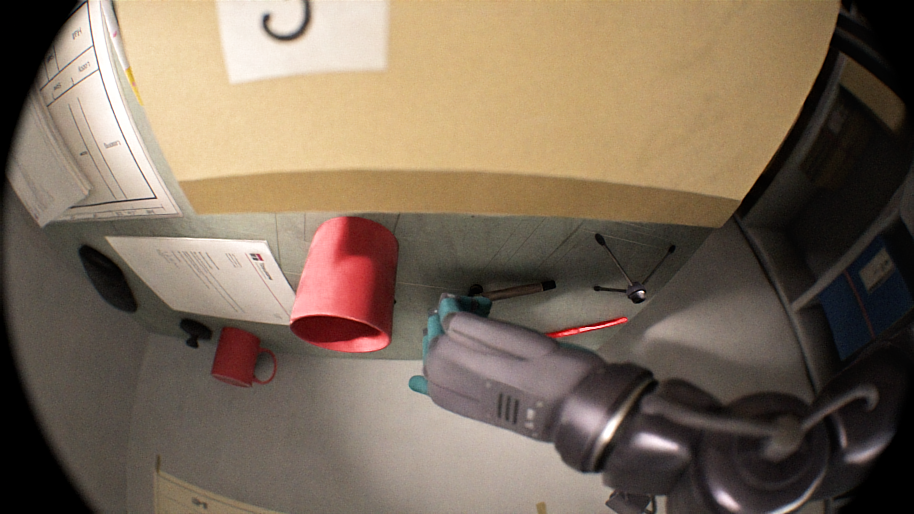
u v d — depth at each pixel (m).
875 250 0.330
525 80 0.106
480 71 0.103
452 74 0.104
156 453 0.353
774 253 0.800
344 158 0.131
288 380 0.541
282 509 0.365
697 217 0.171
